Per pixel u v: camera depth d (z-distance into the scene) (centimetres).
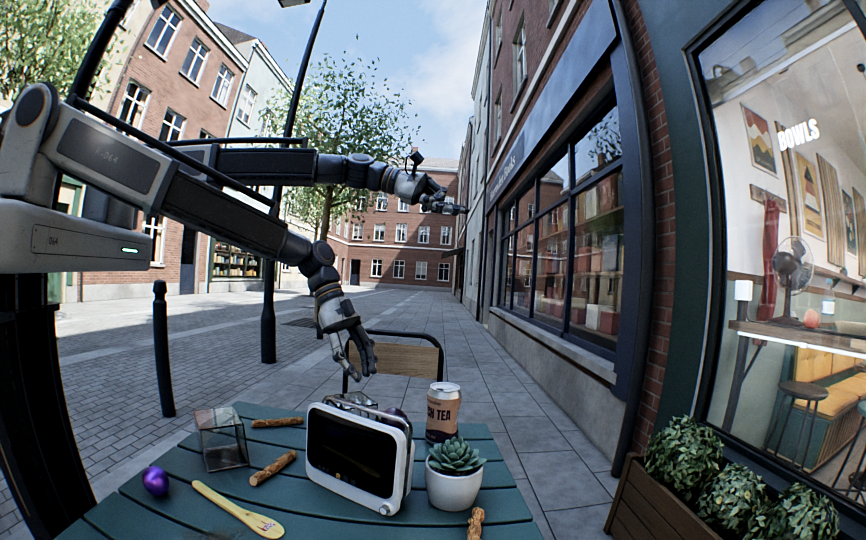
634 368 149.3
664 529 72.0
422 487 44.1
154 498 25.1
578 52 222.5
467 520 36.6
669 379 131.7
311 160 62.0
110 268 39.2
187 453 38.3
